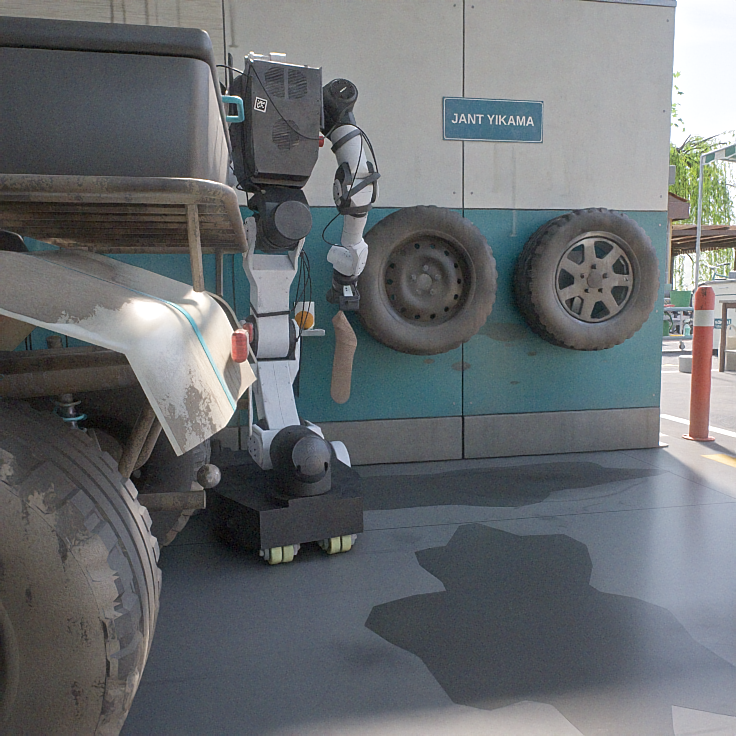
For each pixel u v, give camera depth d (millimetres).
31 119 858
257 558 1677
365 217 1872
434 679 1122
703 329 2981
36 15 2261
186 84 885
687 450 2834
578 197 2699
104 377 1335
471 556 1668
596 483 2331
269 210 1671
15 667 692
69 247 1441
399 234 2352
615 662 1167
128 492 862
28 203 912
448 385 2684
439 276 2418
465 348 2680
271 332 1919
